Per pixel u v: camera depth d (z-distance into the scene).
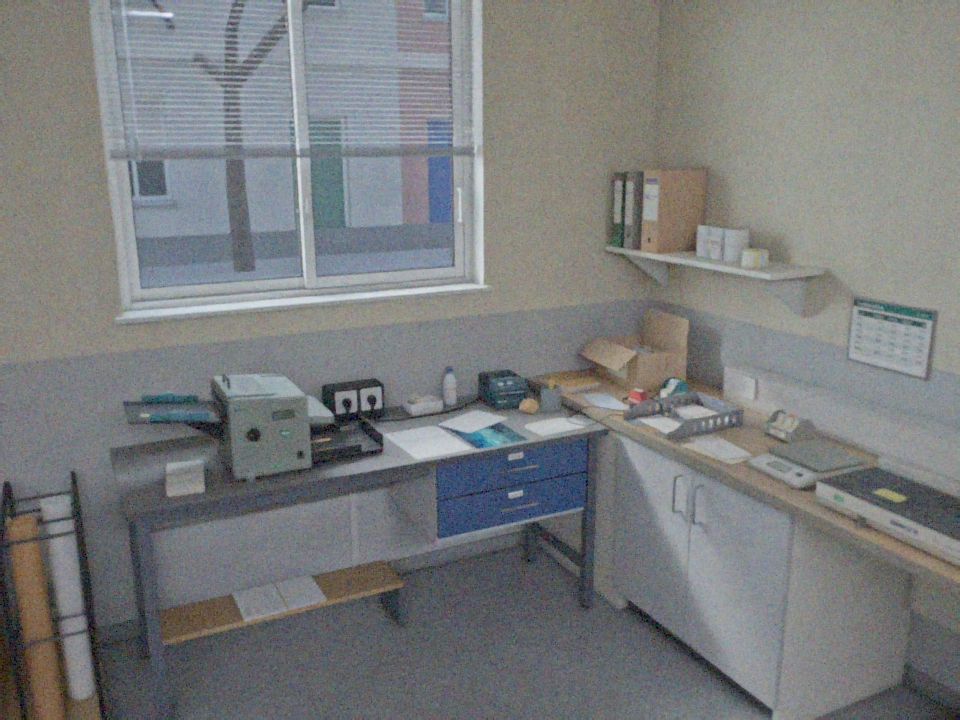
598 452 3.399
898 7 2.666
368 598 3.503
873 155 2.808
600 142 3.680
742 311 3.432
